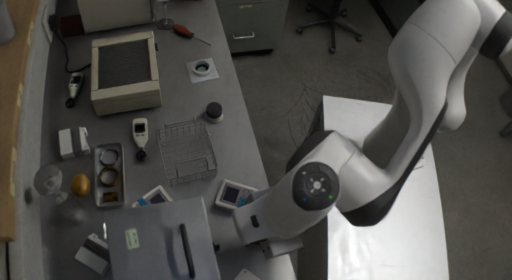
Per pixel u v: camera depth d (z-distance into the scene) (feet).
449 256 5.807
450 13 1.675
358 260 3.308
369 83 7.562
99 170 2.971
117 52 3.344
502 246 5.961
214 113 3.234
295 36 8.011
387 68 7.856
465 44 1.720
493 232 6.100
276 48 7.762
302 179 1.738
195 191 2.993
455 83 2.619
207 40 3.830
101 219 2.779
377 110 4.213
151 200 2.836
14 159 1.564
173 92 3.455
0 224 1.361
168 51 3.705
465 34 1.690
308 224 1.835
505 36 1.782
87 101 3.312
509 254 5.883
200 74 3.514
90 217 2.775
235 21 6.408
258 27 6.665
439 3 1.714
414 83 1.788
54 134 3.101
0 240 1.355
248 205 2.132
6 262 1.962
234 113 3.405
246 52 7.507
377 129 3.710
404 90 1.863
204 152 3.177
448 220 6.160
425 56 1.733
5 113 1.637
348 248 3.361
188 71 3.572
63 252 2.599
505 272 5.690
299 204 1.728
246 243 2.065
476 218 6.225
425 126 1.833
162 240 2.065
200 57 3.702
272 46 7.190
